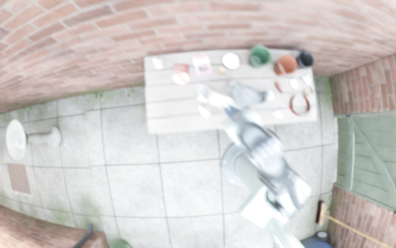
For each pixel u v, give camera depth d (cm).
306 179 170.9
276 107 96.2
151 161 171.9
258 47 86.6
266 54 88.6
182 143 171.7
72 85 131.1
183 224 172.0
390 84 84.9
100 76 122.9
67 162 172.7
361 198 120.6
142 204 172.1
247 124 42.8
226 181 171.4
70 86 132.6
